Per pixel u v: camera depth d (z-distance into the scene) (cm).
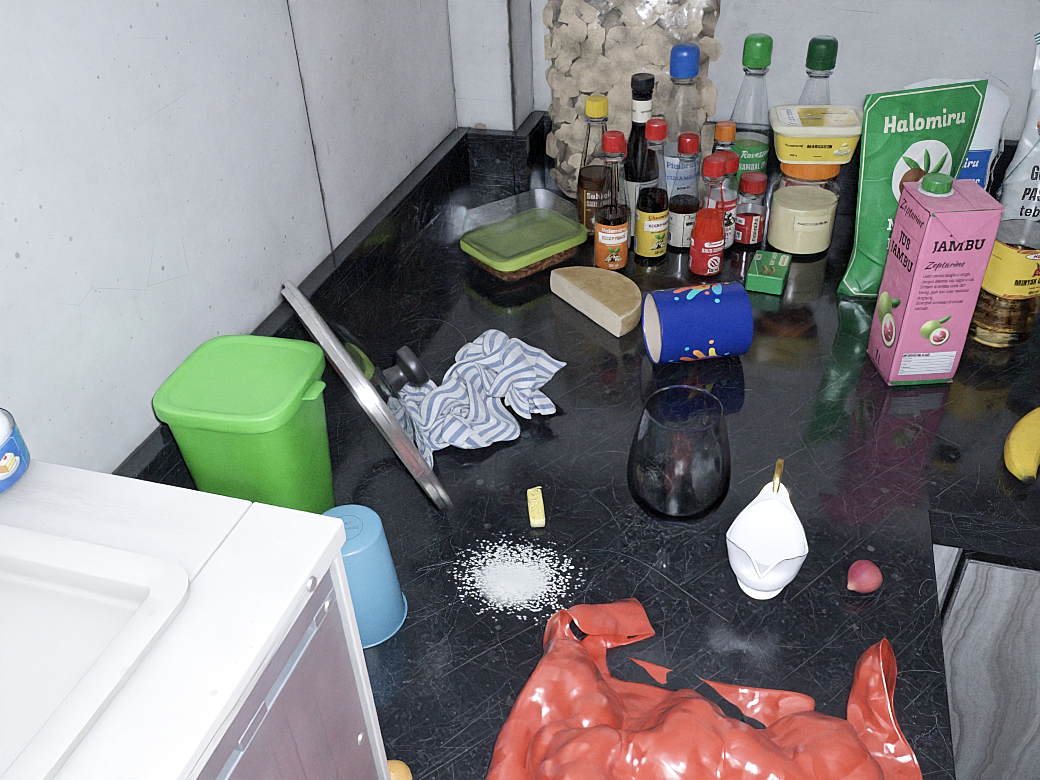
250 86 80.3
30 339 60.2
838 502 80.6
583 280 109.4
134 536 39.7
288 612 36.4
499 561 76.3
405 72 111.2
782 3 117.3
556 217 121.9
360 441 90.2
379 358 102.4
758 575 68.2
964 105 99.7
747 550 74.4
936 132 99.1
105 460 68.8
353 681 45.4
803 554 67.8
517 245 116.1
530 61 130.5
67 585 38.3
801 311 107.4
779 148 111.2
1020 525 77.7
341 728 44.8
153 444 72.4
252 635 35.0
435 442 87.4
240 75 78.6
